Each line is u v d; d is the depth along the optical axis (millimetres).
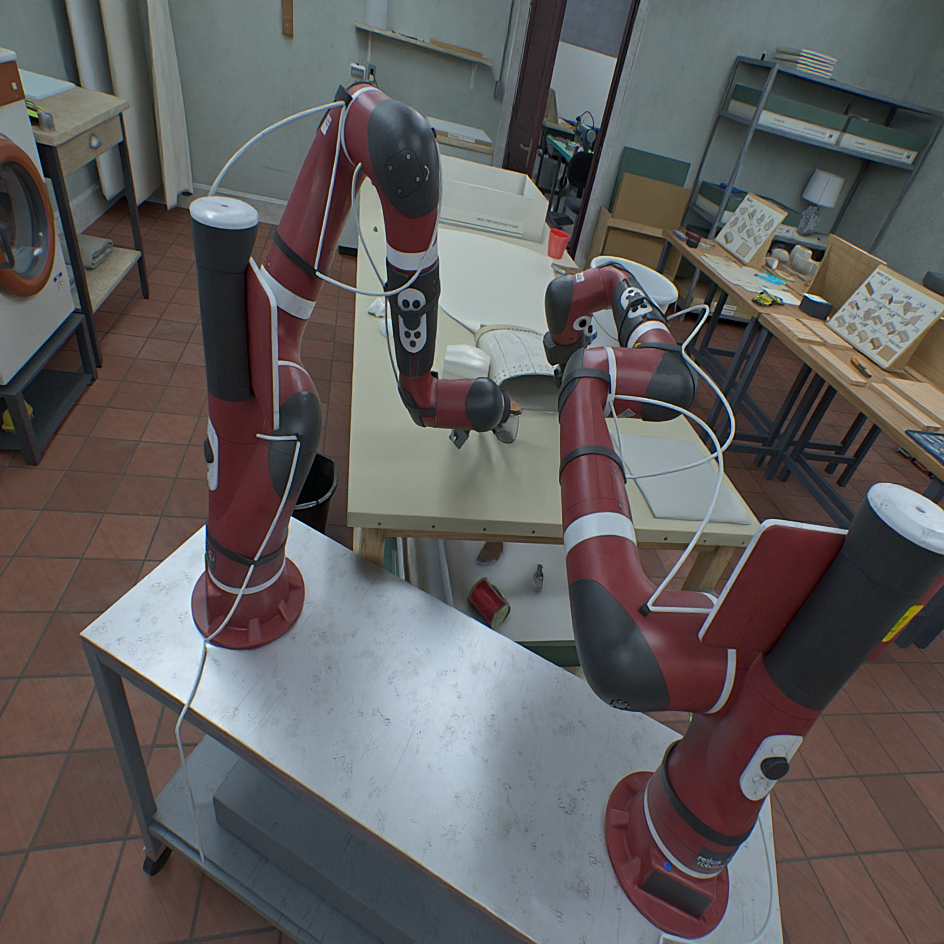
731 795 694
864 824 1873
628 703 667
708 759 720
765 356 5052
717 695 676
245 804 1195
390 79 4258
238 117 4222
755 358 2893
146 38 3893
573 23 9029
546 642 1733
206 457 822
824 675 580
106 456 2301
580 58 6978
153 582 1006
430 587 1784
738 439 3357
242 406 780
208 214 645
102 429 2411
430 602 1118
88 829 1381
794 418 3213
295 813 1204
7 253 1860
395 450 1286
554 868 813
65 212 2338
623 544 729
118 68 3511
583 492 774
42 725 1525
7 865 1305
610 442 827
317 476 2221
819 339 2669
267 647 964
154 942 1259
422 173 779
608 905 794
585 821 872
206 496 2266
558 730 976
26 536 1943
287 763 834
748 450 3254
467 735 932
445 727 933
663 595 703
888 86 4946
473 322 1844
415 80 4290
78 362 2712
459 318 1873
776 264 3611
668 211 5016
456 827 823
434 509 1170
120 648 904
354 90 832
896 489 530
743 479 3351
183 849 1214
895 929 1655
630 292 1106
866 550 521
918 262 4786
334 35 4054
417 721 930
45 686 1599
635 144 4825
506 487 1280
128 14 3559
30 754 1472
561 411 896
